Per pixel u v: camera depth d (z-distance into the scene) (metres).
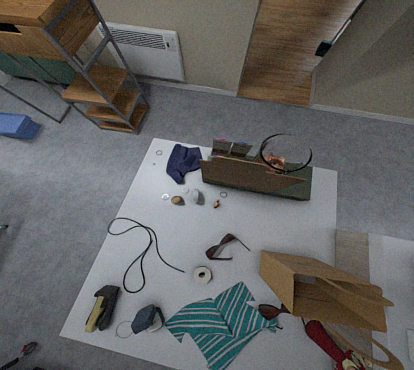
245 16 1.037
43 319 1.083
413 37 0.969
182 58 1.424
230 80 1.549
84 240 1.251
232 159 0.324
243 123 1.622
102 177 1.428
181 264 0.541
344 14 2.244
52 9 0.661
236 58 1.323
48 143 1.546
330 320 0.326
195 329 0.468
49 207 1.338
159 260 0.545
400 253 0.413
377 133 1.580
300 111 1.673
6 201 1.356
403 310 0.372
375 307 0.342
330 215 0.595
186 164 0.647
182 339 0.474
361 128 1.600
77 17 0.790
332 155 1.499
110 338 0.475
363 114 1.612
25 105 1.704
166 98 1.734
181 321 0.487
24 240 1.251
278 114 1.660
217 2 0.997
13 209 1.333
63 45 0.759
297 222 0.587
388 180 1.415
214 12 1.050
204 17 1.088
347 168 1.454
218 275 0.530
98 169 1.454
